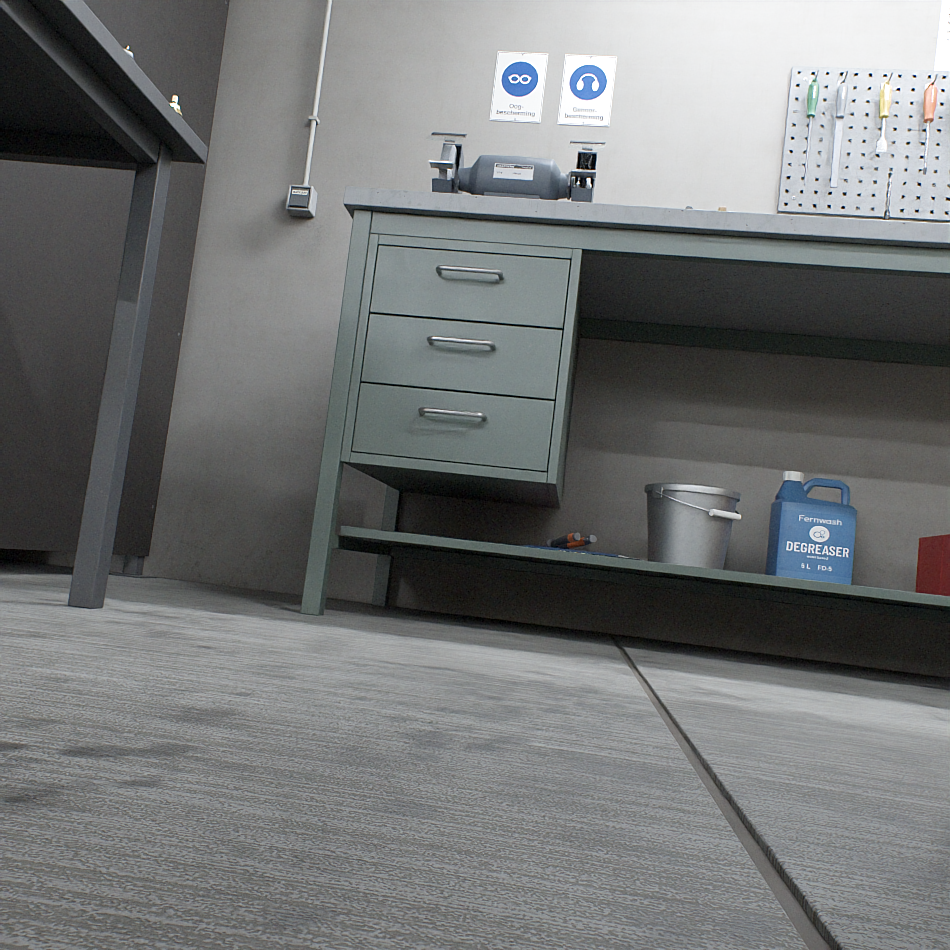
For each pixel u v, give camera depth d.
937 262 1.799
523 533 2.558
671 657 1.881
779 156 2.592
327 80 2.772
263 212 2.750
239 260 2.742
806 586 1.834
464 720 0.800
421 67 2.742
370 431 1.891
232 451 2.680
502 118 2.694
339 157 2.741
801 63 2.613
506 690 1.037
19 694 0.691
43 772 0.487
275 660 1.062
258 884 0.362
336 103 2.761
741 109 2.619
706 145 2.619
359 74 2.762
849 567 2.242
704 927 0.374
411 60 2.748
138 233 1.503
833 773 0.765
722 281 2.125
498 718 0.833
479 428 1.866
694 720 0.979
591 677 1.291
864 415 2.489
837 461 2.484
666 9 2.676
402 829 0.456
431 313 1.904
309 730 0.676
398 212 1.936
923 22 2.587
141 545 2.547
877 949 0.376
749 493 2.501
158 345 2.522
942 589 2.106
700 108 2.633
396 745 0.658
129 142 1.443
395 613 2.257
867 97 2.565
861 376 2.501
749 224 1.824
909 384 2.485
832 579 2.233
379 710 0.800
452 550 2.219
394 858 0.411
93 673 0.825
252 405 2.689
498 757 0.659
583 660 1.553
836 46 2.607
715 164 2.610
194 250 2.680
